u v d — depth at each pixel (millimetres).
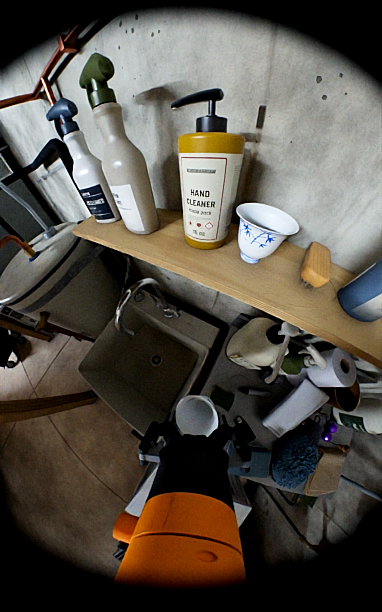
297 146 93
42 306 389
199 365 578
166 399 690
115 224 274
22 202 292
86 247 512
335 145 66
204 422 193
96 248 490
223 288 168
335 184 98
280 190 150
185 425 180
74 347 1403
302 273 138
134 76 73
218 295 497
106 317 715
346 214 113
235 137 75
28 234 598
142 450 100
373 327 105
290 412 301
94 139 189
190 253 195
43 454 675
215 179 107
